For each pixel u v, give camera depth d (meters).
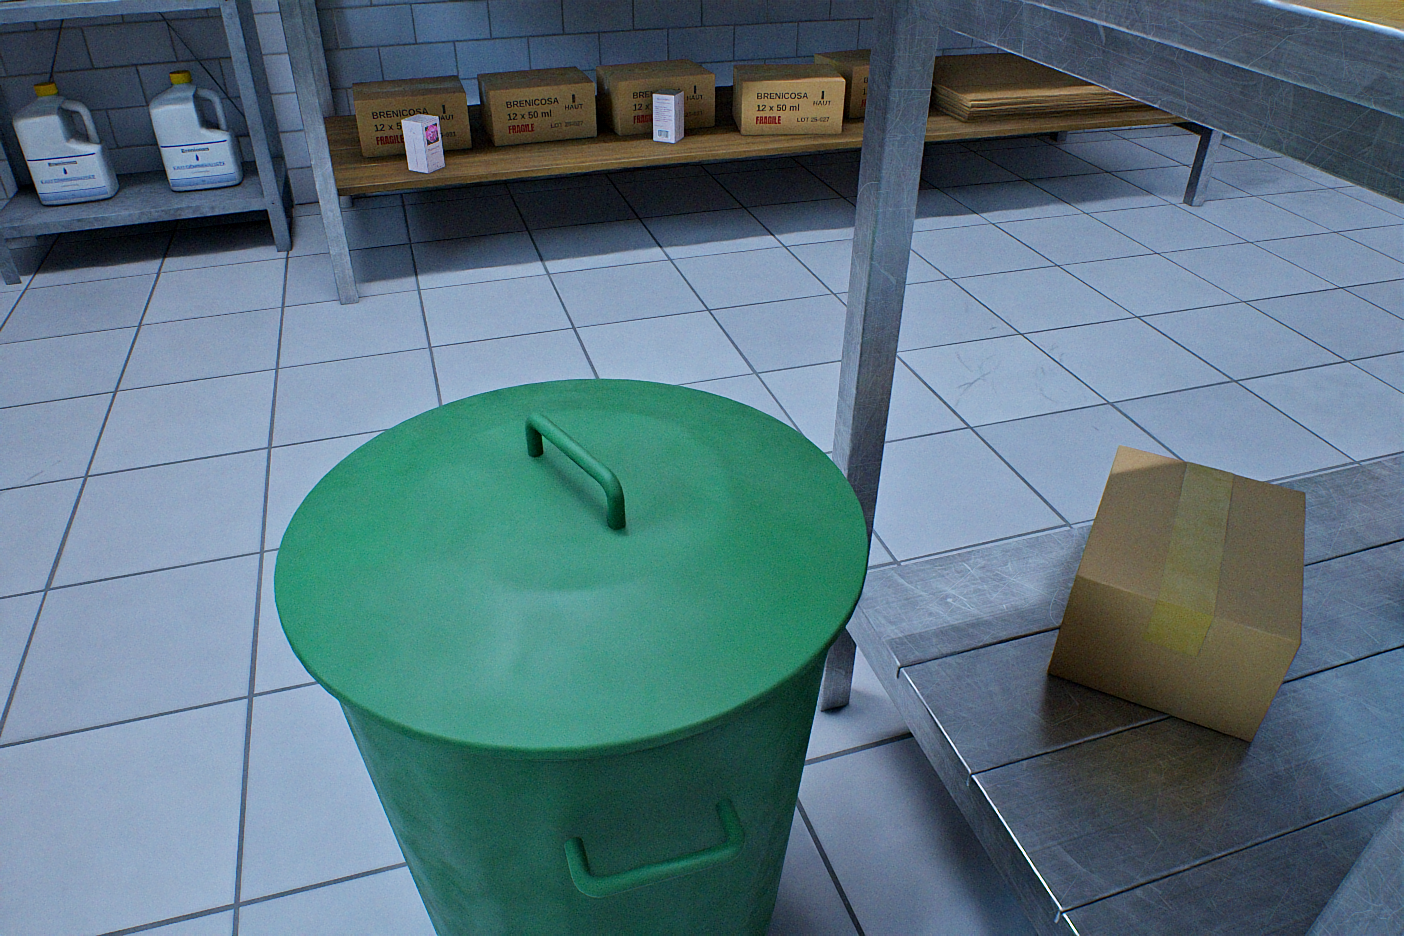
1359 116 0.409
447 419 0.806
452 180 2.121
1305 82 0.395
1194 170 2.697
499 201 2.717
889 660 0.981
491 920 0.713
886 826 1.064
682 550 0.642
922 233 2.531
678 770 0.601
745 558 0.647
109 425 1.739
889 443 1.702
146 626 1.313
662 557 0.636
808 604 0.630
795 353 1.975
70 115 2.279
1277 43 0.405
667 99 2.272
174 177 2.344
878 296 0.886
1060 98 2.528
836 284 2.259
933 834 1.056
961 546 1.469
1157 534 0.929
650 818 0.627
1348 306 2.193
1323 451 1.689
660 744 0.554
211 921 0.963
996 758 0.868
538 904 0.682
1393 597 1.045
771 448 0.770
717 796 0.648
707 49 2.810
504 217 2.613
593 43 2.706
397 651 0.588
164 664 1.255
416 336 2.030
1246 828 0.806
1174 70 0.503
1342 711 0.911
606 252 2.411
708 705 0.565
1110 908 0.747
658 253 2.407
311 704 1.203
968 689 0.936
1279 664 0.827
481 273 2.301
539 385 0.869
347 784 1.105
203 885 0.996
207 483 1.592
